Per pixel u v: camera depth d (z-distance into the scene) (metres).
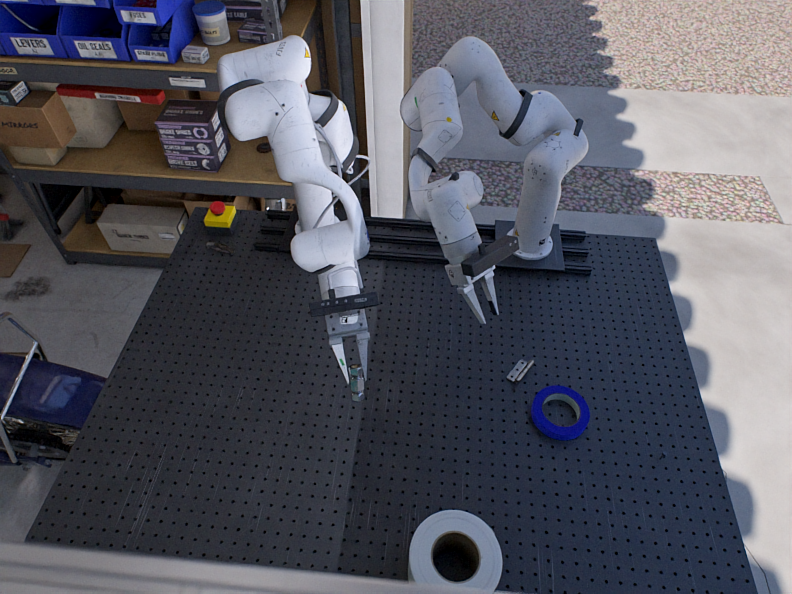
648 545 1.027
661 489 1.095
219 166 2.209
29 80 1.913
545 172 1.257
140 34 1.866
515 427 1.180
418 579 0.890
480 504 1.074
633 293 1.425
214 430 1.171
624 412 1.204
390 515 1.059
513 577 0.990
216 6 1.882
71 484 1.094
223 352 1.299
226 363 1.280
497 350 1.308
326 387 1.240
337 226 0.994
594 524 1.050
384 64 2.029
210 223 1.522
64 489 1.088
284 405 1.210
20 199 2.953
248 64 0.997
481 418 1.193
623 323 1.362
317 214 1.436
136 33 1.842
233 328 1.345
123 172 2.194
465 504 1.073
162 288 1.427
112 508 1.064
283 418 1.190
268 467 1.127
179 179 2.190
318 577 0.304
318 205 1.415
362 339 1.047
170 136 2.087
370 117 2.170
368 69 2.021
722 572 0.997
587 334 1.340
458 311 1.383
